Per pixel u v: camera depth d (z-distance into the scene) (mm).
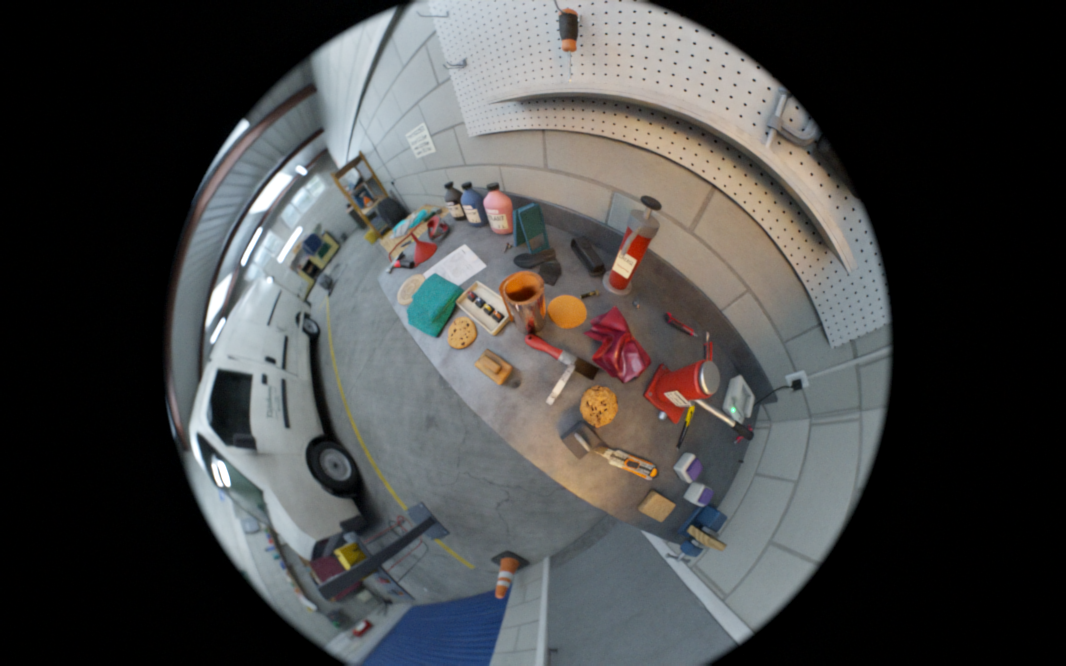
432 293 498
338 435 1290
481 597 515
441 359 460
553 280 496
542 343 430
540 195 495
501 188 557
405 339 1554
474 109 192
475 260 559
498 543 889
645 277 475
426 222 893
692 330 395
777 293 111
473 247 584
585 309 454
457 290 485
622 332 377
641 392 380
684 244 294
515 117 207
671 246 333
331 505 464
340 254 2974
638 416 364
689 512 227
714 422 310
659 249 372
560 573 541
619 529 655
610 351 394
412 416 1311
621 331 380
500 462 1149
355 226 3502
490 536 920
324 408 1434
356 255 2524
